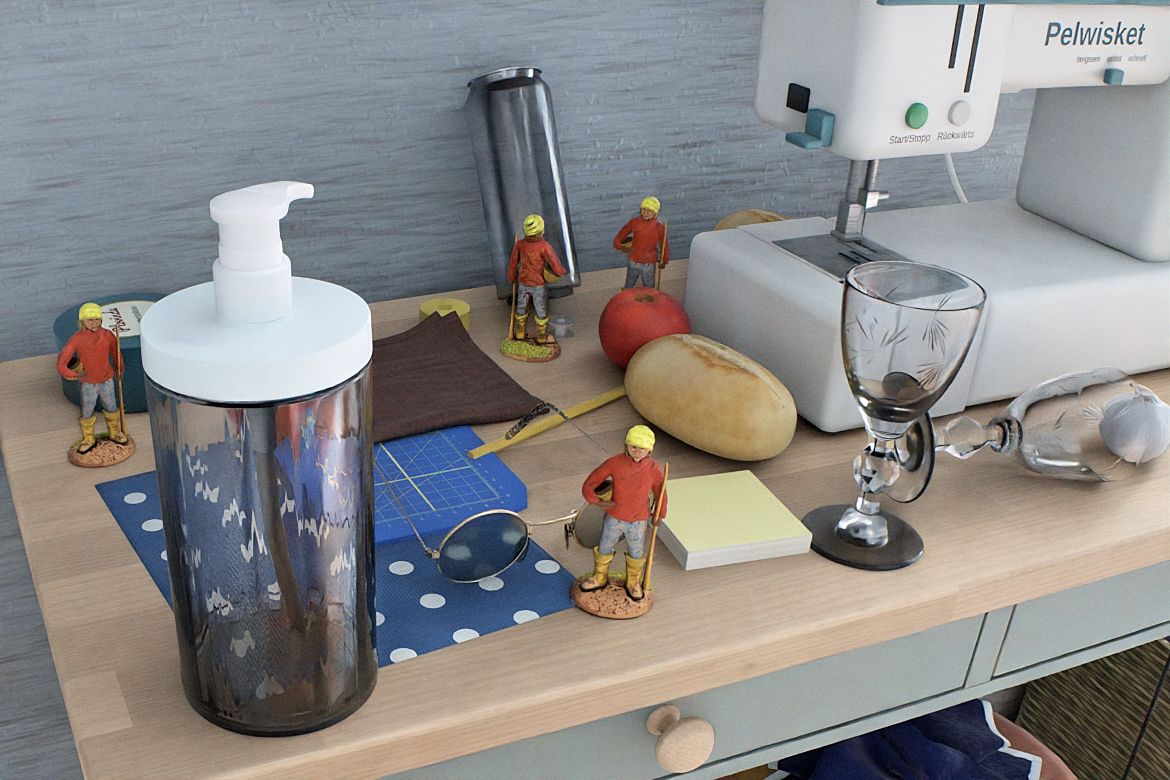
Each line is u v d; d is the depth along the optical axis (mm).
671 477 753
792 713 722
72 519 726
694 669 611
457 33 932
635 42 983
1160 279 815
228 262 476
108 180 904
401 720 572
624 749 686
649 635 621
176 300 515
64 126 873
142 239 937
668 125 1033
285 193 476
